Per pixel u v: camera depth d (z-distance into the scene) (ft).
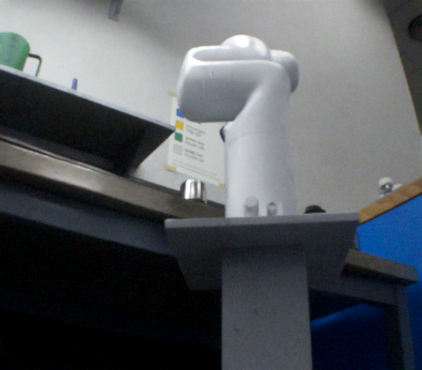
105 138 4.680
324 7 8.745
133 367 4.263
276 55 3.557
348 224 1.956
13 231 2.848
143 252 2.643
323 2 8.812
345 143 7.298
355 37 8.907
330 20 8.651
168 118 5.641
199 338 4.485
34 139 4.636
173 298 3.831
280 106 2.514
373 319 3.981
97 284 3.589
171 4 6.480
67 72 5.147
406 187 4.053
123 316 4.184
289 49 7.514
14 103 4.218
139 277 3.446
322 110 7.315
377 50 9.196
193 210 2.732
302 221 1.949
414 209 3.944
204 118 2.667
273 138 2.399
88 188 2.442
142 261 3.197
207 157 5.713
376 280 3.503
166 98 5.747
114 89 5.394
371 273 3.404
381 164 7.619
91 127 4.533
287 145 2.447
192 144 5.671
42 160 2.364
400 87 9.090
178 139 5.591
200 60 2.866
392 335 3.468
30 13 5.183
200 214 2.747
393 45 9.728
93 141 4.719
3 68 3.858
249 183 2.288
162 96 5.727
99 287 3.644
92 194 2.468
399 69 9.400
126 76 5.559
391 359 3.407
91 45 5.467
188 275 2.426
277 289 2.032
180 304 3.960
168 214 2.644
